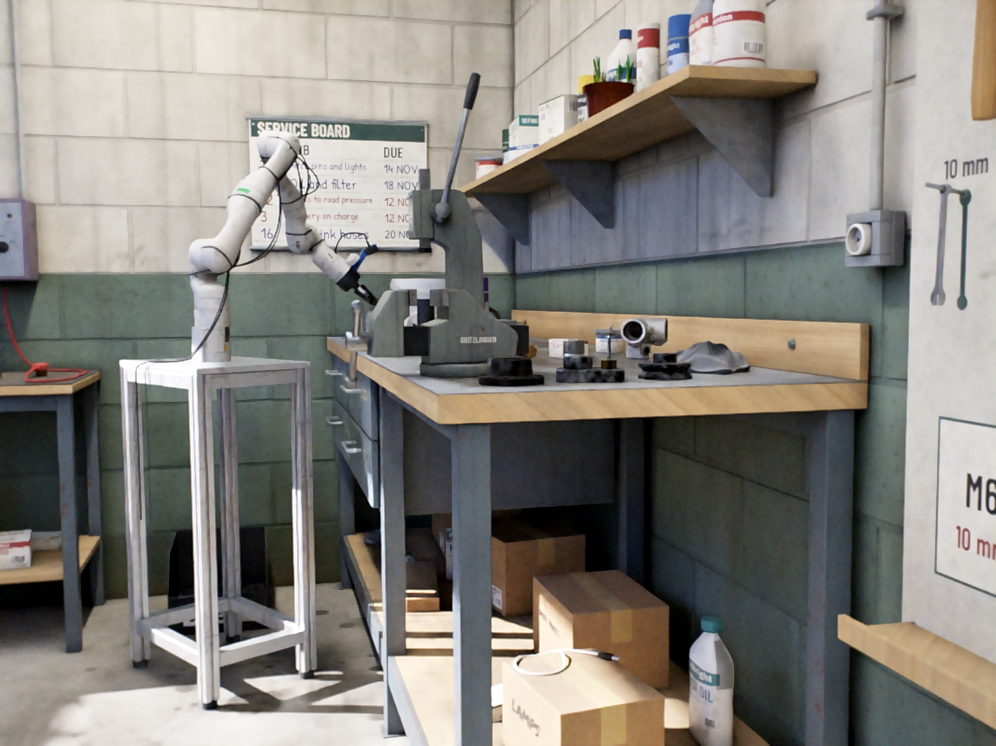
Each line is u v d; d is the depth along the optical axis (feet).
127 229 11.091
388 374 6.356
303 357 11.659
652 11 7.873
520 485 8.022
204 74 11.173
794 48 5.850
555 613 7.204
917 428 4.734
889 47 4.996
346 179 11.575
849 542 5.281
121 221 11.069
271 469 11.676
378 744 7.601
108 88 10.937
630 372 5.866
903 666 4.257
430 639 8.067
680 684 7.099
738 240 6.575
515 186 10.655
